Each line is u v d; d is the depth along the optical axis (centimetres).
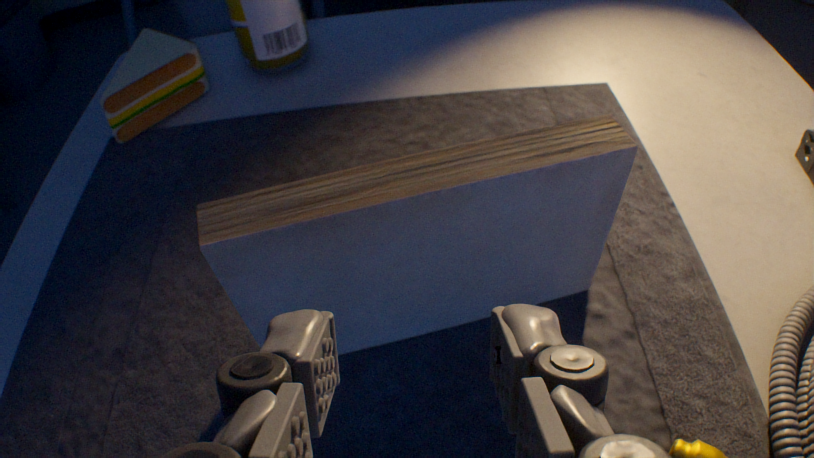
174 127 42.5
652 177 33.9
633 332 26.6
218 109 44.2
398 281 23.5
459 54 46.4
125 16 91.7
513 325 10.0
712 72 42.5
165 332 29.1
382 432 24.4
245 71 48.0
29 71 198.1
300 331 10.1
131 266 32.7
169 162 39.4
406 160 20.8
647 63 43.8
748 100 39.6
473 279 24.8
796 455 19.7
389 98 42.7
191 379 27.0
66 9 245.9
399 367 26.6
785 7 204.5
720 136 36.8
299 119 41.3
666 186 33.8
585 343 26.5
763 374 24.4
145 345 28.6
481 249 23.1
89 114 46.6
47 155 171.2
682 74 42.4
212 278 31.5
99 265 33.0
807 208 31.4
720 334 25.8
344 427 24.8
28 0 191.1
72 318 30.2
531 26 49.1
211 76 48.2
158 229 34.7
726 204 32.3
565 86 41.4
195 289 31.0
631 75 42.6
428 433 24.2
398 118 40.2
